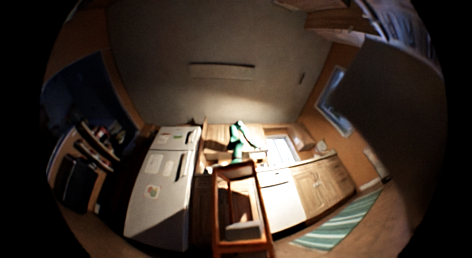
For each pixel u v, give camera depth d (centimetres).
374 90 26.8
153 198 72.7
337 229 43.3
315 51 164.2
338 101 44.9
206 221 79.1
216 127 225.1
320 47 158.1
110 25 58.2
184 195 84.8
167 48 127.9
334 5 52.8
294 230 79.9
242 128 148.6
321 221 79.2
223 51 151.5
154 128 229.7
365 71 30.2
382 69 21.8
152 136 210.3
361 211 44.7
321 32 101.4
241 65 171.1
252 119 272.5
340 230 39.3
